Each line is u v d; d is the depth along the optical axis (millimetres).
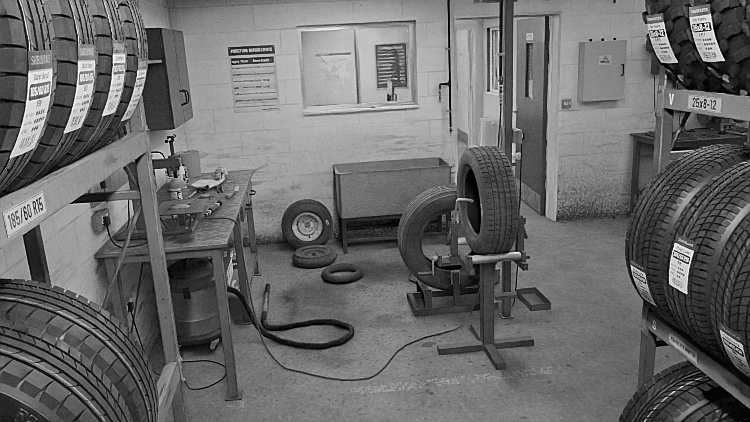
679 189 1831
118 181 3492
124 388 1188
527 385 3354
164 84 4039
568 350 3707
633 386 3294
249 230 5121
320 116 5779
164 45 4000
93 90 1099
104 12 1154
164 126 4106
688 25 1673
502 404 3191
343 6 5558
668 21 1704
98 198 1810
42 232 2496
